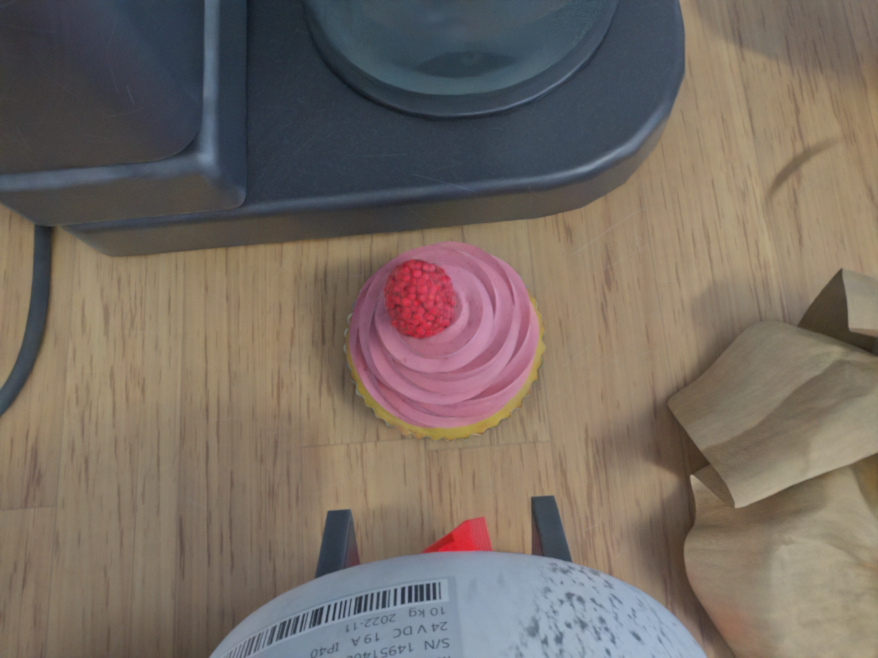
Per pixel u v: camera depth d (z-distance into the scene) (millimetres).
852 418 181
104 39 148
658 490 230
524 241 255
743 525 200
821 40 267
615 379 240
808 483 199
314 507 237
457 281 183
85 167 192
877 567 182
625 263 250
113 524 240
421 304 173
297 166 229
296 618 82
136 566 236
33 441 249
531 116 228
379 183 226
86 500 243
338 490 237
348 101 234
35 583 237
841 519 185
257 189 228
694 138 261
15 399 254
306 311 254
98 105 162
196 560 235
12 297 264
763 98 263
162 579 234
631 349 242
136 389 251
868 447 179
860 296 192
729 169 257
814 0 272
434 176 225
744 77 265
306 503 237
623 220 254
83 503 242
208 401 248
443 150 227
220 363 252
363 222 239
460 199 227
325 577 90
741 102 263
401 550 231
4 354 258
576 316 247
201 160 196
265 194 227
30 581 237
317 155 230
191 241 245
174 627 230
